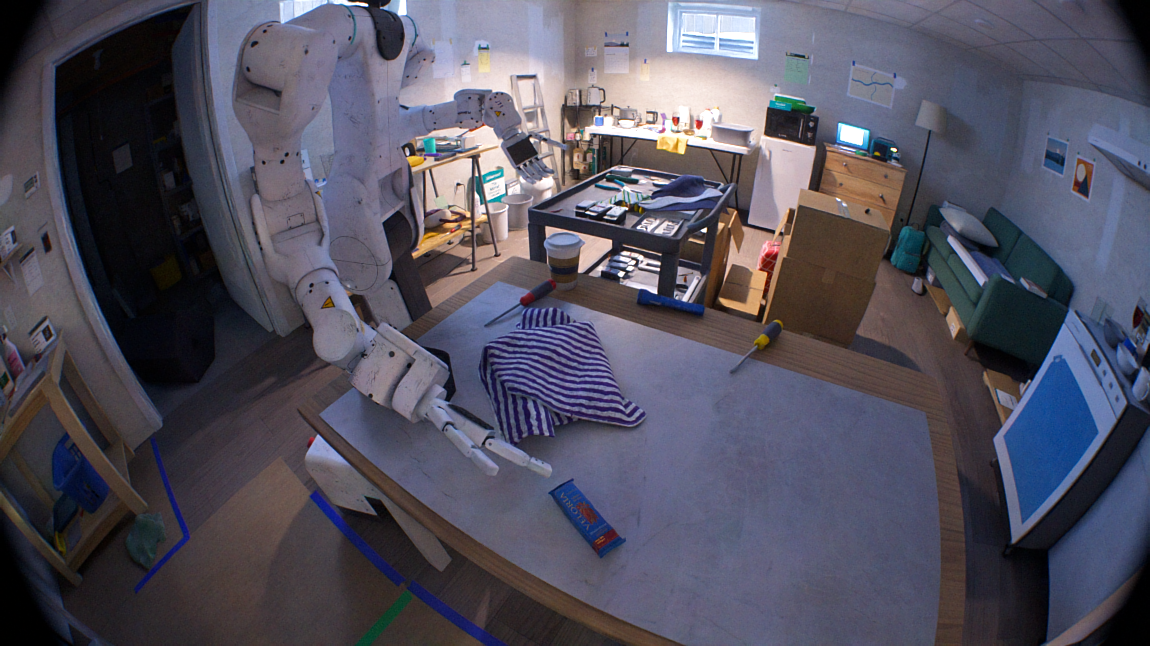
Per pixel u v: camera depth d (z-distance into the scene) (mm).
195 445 1230
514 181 3481
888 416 575
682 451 556
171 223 2147
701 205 1119
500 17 2708
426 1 2070
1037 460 712
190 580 710
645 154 4031
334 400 626
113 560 543
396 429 581
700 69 3286
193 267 2494
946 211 2365
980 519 903
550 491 484
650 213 1087
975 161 2251
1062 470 533
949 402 1478
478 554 420
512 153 1025
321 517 1099
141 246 2311
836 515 435
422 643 799
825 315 1446
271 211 505
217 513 990
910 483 451
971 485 1051
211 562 812
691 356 740
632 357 740
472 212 2450
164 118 2136
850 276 1320
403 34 603
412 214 887
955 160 2380
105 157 1608
